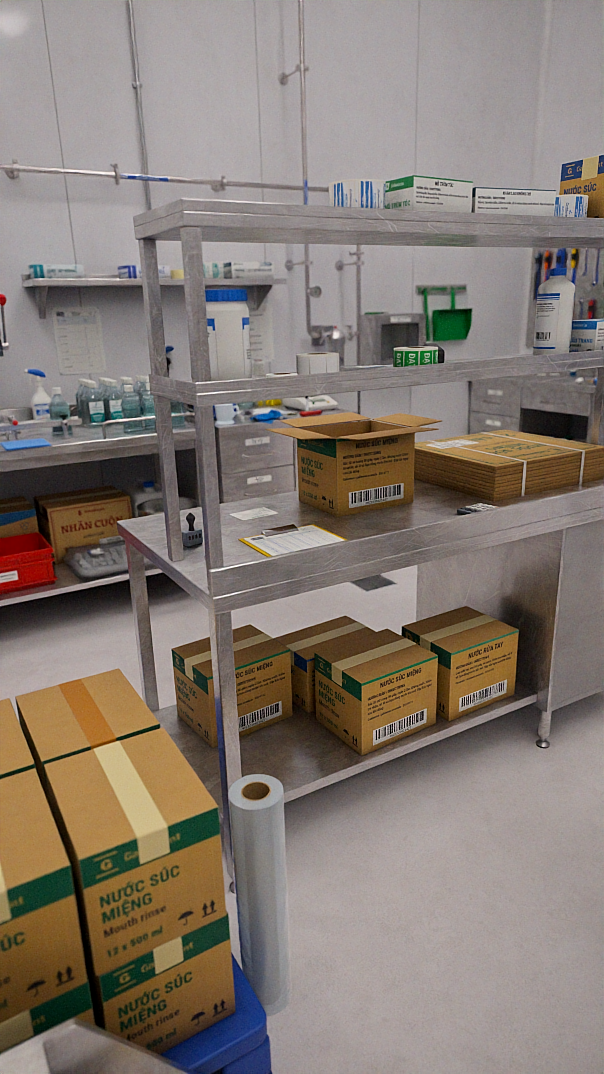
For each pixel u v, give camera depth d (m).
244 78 3.682
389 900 1.740
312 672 2.140
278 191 3.922
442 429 4.954
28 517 3.360
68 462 3.024
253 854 1.344
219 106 3.654
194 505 3.545
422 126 4.270
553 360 1.846
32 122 3.262
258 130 3.784
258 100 3.747
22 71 3.196
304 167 3.744
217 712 1.629
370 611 3.373
